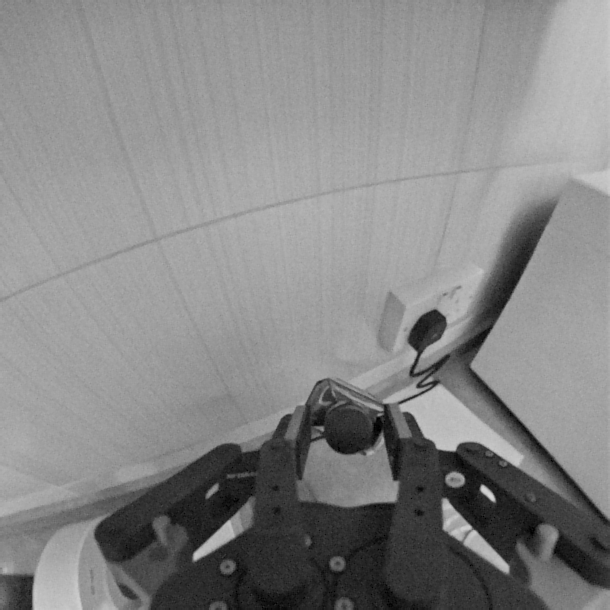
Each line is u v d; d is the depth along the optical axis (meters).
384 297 0.313
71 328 0.174
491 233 0.333
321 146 0.172
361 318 0.319
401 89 0.163
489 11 0.138
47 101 0.093
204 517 0.075
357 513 0.063
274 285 0.234
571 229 0.255
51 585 0.157
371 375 0.437
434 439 0.426
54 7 0.070
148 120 0.122
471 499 0.076
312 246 0.224
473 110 0.196
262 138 0.154
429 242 0.285
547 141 0.263
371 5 0.119
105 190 0.134
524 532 0.051
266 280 0.227
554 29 0.162
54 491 0.296
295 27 0.117
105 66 0.096
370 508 0.065
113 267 0.164
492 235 0.337
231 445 0.100
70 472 0.282
